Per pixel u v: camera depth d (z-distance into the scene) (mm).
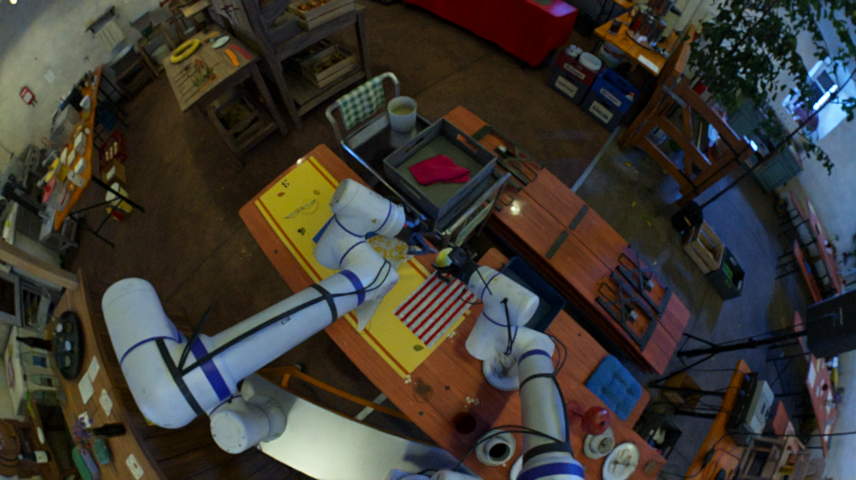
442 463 893
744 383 794
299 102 2123
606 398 1088
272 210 1120
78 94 1426
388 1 3084
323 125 2276
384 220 771
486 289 791
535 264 1666
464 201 1171
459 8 2575
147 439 612
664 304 1412
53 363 551
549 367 647
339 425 938
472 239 1927
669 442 1260
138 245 1803
